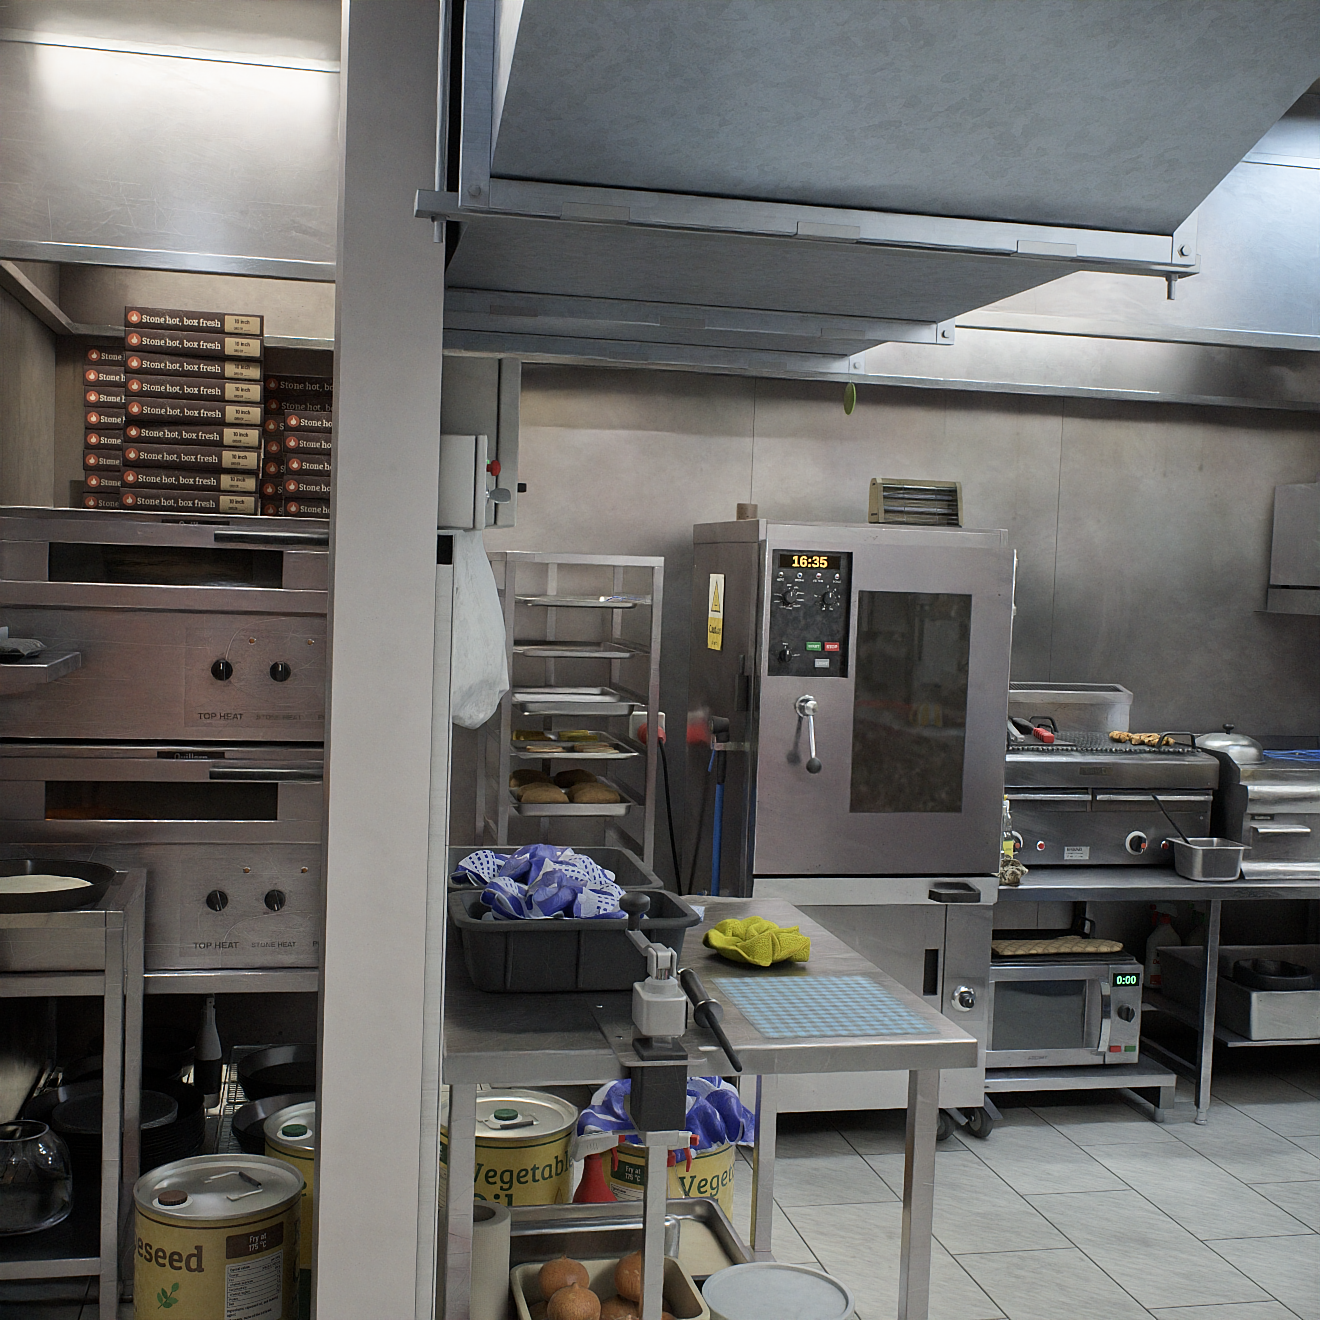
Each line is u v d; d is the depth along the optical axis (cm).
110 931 277.3
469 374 218.9
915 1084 226.8
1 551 309.6
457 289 229.9
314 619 325.7
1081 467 508.3
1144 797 451.0
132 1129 313.9
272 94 334.1
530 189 164.6
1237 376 516.9
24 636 314.5
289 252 336.8
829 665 394.5
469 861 271.8
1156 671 518.2
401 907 198.2
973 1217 373.3
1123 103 156.5
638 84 150.8
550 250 200.1
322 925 238.1
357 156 191.4
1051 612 509.3
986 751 401.8
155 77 329.1
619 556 410.9
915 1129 226.8
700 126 157.3
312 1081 382.2
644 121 156.2
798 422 488.2
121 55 327.5
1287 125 384.4
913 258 196.4
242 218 334.4
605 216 166.1
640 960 235.8
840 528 396.6
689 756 458.9
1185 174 168.6
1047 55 149.0
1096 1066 444.9
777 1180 391.6
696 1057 204.1
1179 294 379.2
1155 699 518.7
